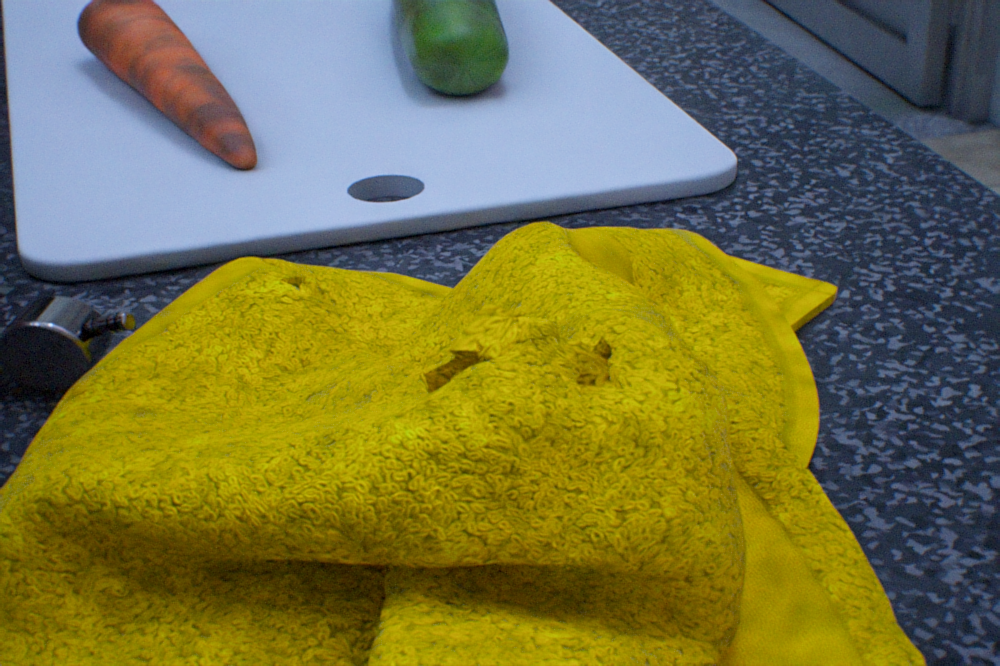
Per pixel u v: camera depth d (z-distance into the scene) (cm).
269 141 54.7
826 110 57.2
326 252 48.3
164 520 29.3
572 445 28.5
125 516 29.6
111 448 31.6
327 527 28.6
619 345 30.6
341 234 48.3
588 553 28.4
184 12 69.4
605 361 30.8
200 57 57.7
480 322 30.5
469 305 38.3
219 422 34.6
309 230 48.0
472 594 29.6
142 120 57.2
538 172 51.1
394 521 28.3
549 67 60.4
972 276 44.8
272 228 48.1
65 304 40.9
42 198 51.0
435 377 31.1
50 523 30.4
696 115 57.4
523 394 28.8
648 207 50.2
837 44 291.0
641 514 28.4
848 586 30.6
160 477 29.8
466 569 30.5
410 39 57.6
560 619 29.1
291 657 29.4
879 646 29.4
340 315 42.7
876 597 30.6
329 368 36.5
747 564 31.6
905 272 45.2
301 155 53.4
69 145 55.3
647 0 70.6
